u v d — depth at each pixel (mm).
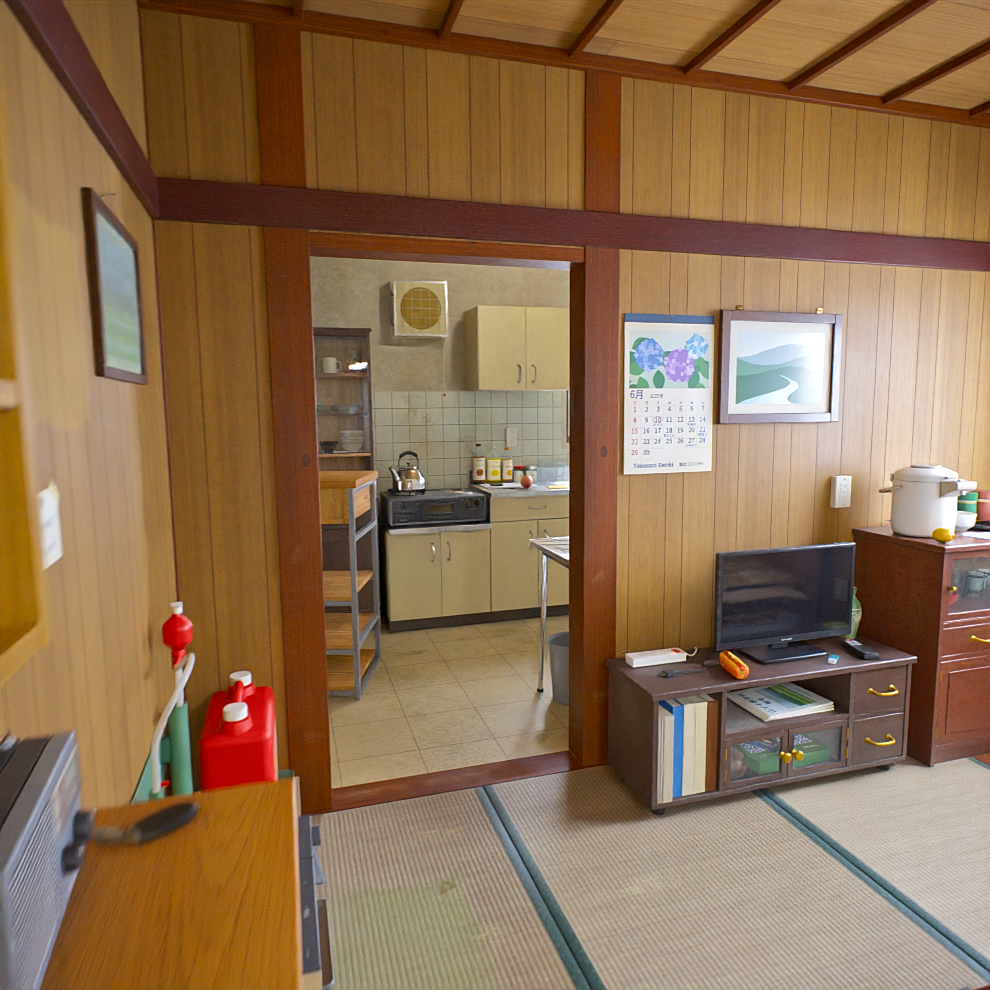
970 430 2891
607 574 2462
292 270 2048
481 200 2195
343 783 2420
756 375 2543
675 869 1951
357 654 3089
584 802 2288
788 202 2520
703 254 2443
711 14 2009
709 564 2591
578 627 2501
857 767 2391
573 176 2274
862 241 2605
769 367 2555
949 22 2064
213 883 594
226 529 2081
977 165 2751
